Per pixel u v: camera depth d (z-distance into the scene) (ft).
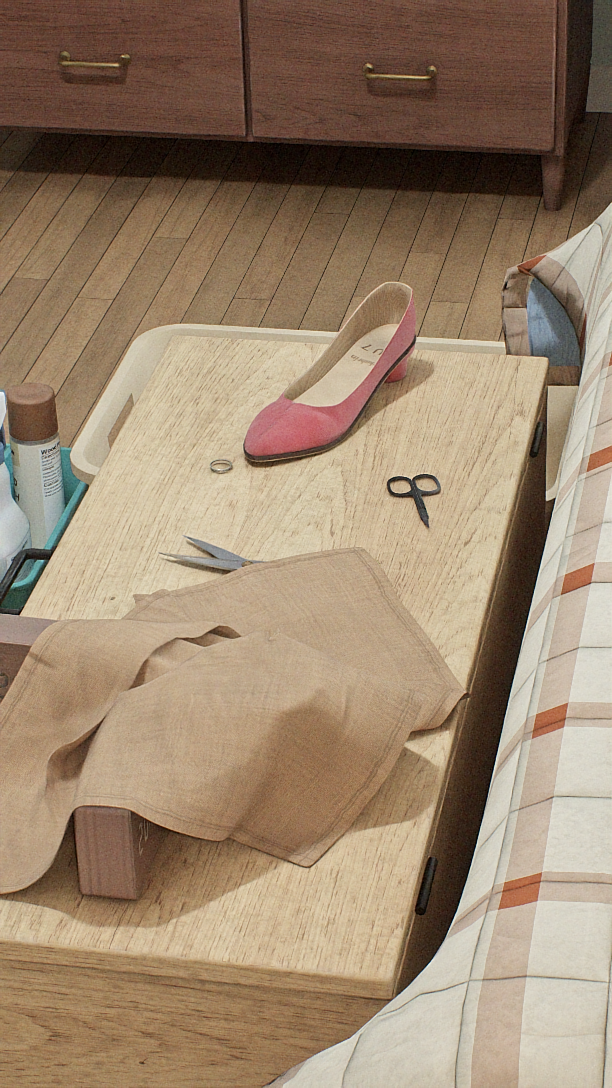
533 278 9.245
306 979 5.713
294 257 12.720
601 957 4.938
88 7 12.916
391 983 5.682
